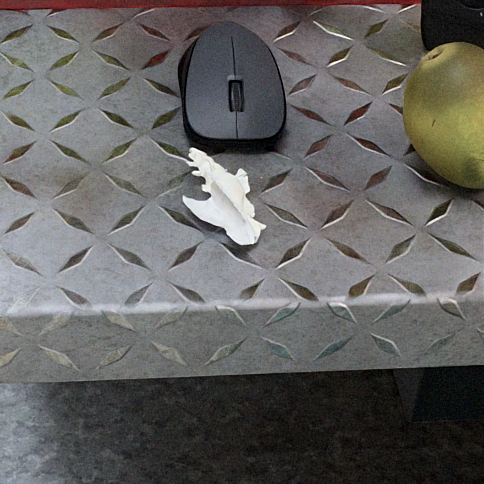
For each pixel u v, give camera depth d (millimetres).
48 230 759
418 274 746
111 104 846
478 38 872
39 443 1338
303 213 779
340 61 891
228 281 735
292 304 728
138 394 1390
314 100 858
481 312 744
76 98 849
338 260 751
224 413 1376
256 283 735
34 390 1388
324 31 915
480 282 743
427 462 1342
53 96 850
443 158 765
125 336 731
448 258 756
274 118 813
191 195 786
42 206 774
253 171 804
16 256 743
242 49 830
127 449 1337
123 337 732
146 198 782
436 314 742
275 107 816
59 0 922
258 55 830
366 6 940
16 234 755
